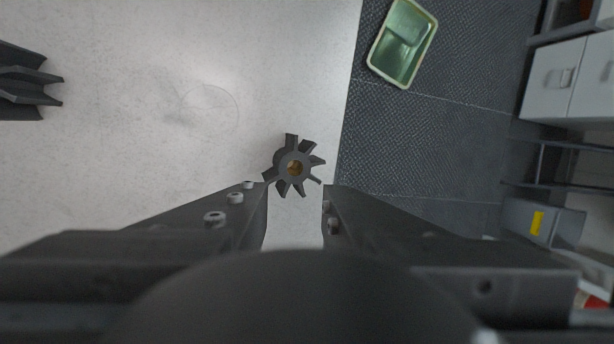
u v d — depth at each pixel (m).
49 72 0.202
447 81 1.393
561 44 1.330
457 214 1.569
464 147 1.500
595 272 1.520
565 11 1.462
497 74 1.479
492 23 1.412
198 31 0.226
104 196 0.227
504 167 1.613
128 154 0.226
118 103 0.218
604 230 1.502
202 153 0.243
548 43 1.548
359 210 0.085
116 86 0.216
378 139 1.334
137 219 0.237
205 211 0.078
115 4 0.207
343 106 0.275
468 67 1.416
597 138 1.576
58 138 0.211
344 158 1.298
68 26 0.201
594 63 1.195
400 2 1.210
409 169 1.418
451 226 1.571
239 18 0.233
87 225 0.227
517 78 1.525
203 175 0.247
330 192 0.107
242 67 0.241
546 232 1.406
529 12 1.470
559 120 1.384
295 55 0.252
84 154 0.217
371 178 1.360
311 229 0.288
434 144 1.437
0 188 0.206
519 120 1.584
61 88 0.206
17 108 0.185
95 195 0.225
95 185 0.223
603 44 1.172
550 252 1.738
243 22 0.235
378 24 1.232
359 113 1.280
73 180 0.218
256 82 0.246
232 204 0.086
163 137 0.232
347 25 0.262
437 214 1.525
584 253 1.575
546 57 1.391
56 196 0.217
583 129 1.559
